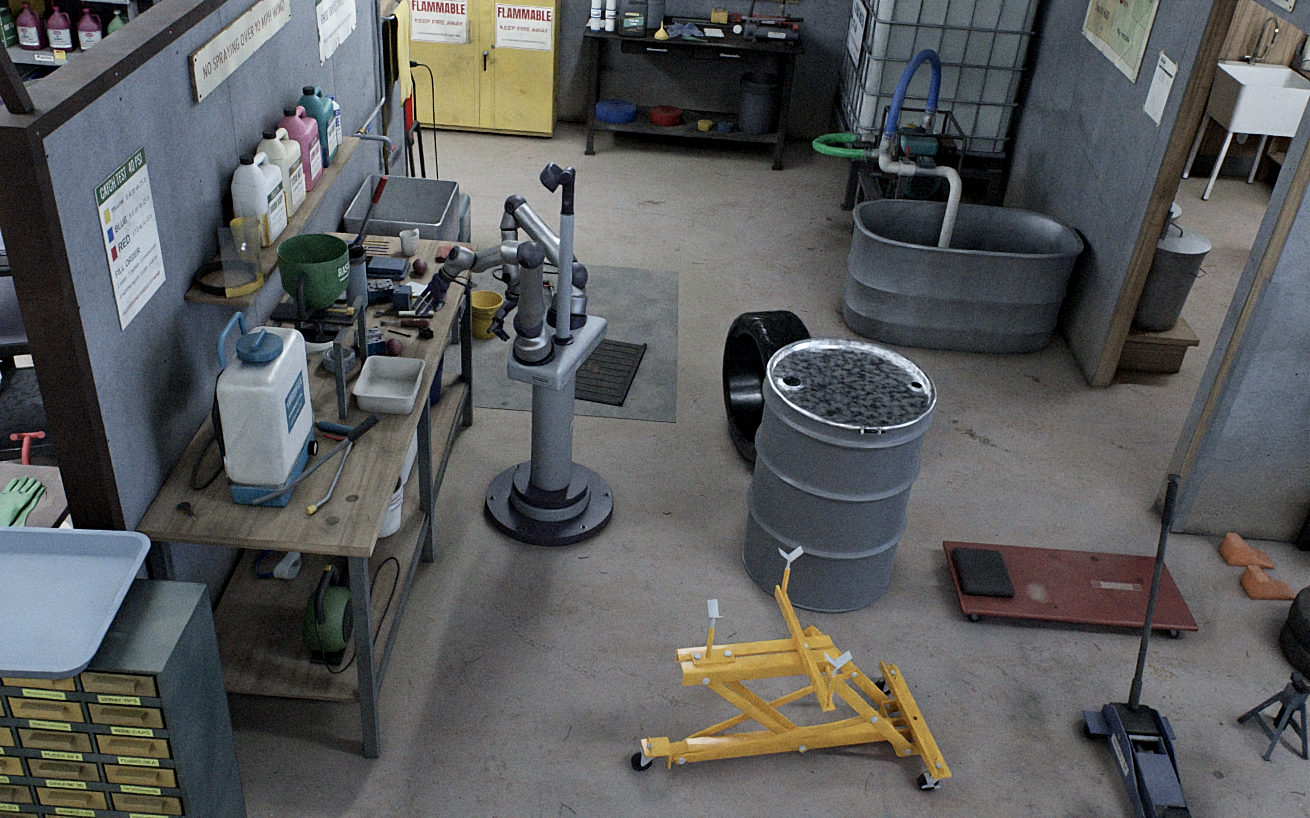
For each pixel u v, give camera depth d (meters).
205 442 3.639
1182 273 5.928
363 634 3.476
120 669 2.701
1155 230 5.603
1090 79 6.383
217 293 3.506
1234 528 5.026
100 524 3.134
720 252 7.146
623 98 8.793
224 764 3.199
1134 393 6.045
